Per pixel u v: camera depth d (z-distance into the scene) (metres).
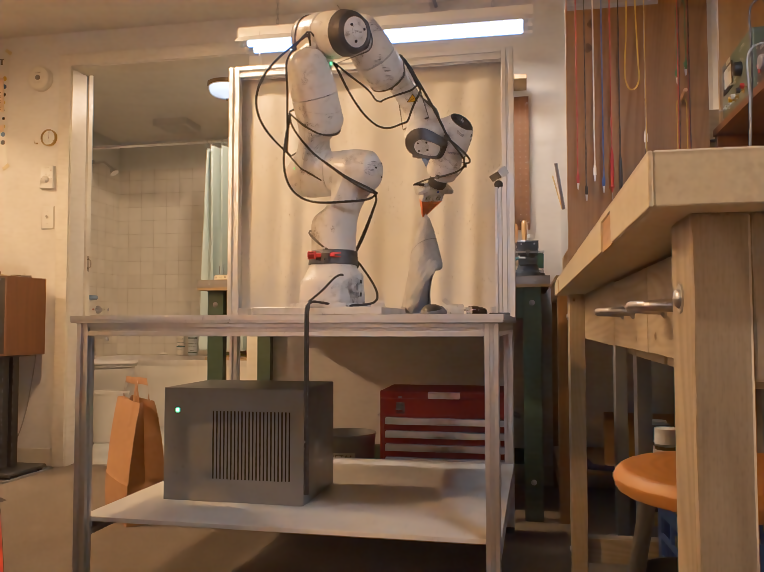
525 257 2.635
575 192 1.917
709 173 0.456
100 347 5.658
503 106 2.518
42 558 2.190
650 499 0.801
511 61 2.520
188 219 5.822
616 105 1.909
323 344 3.385
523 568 2.095
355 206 1.793
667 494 0.781
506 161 2.508
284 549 2.274
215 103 4.911
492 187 2.565
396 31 2.981
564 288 1.541
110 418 4.311
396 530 1.666
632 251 0.746
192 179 5.832
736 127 1.784
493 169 2.568
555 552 2.240
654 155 0.463
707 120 1.865
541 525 2.540
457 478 2.224
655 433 2.190
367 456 2.882
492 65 2.583
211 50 3.550
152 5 3.398
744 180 0.452
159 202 5.876
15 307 3.369
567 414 2.572
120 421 2.732
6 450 3.407
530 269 2.633
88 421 1.794
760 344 0.474
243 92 2.778
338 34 1.667
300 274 2.697
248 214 2.747
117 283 5.904
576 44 1.905
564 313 2.591
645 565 0.953
